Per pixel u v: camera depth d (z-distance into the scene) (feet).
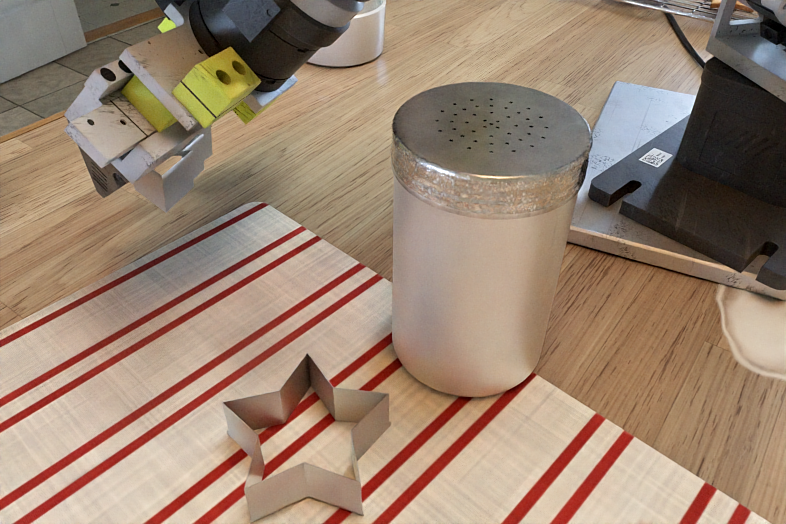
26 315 1.167
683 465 0.946
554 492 0.901
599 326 1.158
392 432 0.973
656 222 1.291
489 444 0.958
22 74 8.861
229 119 1.725
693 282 1.249
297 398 0.998
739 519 0.873
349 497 0.855
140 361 1.074
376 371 1.062
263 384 1.039
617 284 1.243
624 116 1.667
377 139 1.652
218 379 1.046
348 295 1.198
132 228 1.363
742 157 1.320
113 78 0.893
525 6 2.398
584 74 1.956
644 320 1.170
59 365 1.066
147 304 1.176
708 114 1.329
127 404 1.008
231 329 1.130
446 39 2.153
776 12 1.145
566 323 1.163
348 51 1.939
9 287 1.222
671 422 1.003
